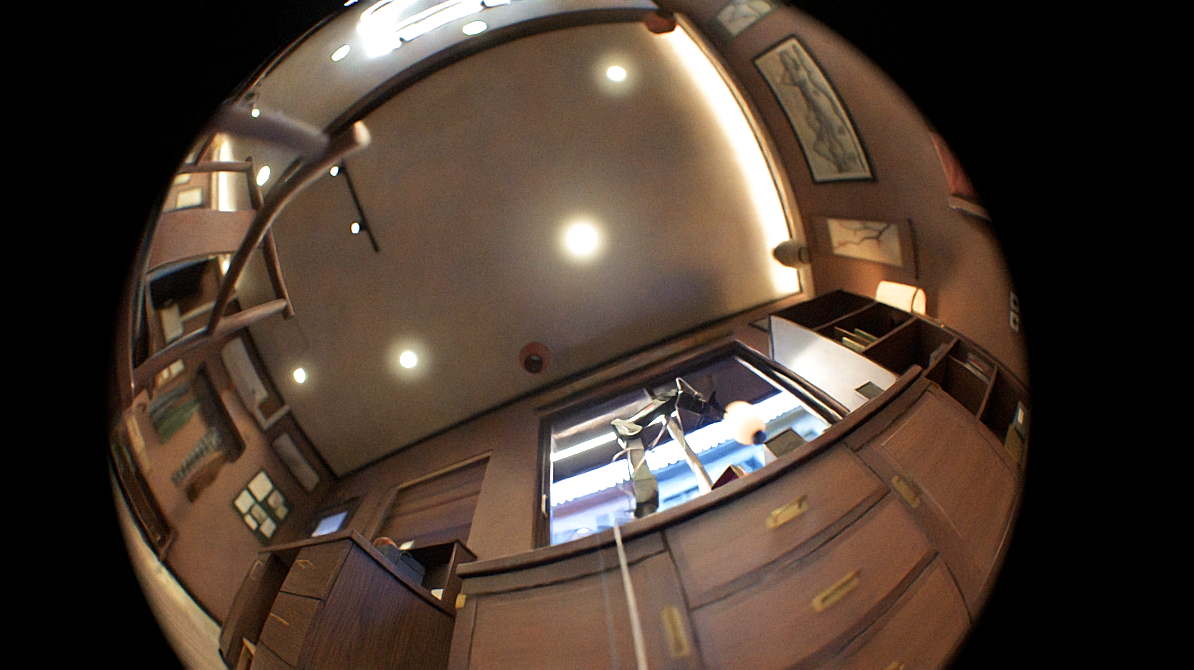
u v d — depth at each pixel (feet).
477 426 8.198
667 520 1.791
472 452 6.943
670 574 1.501
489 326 7.574
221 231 0.655
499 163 5.457
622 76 3.887
